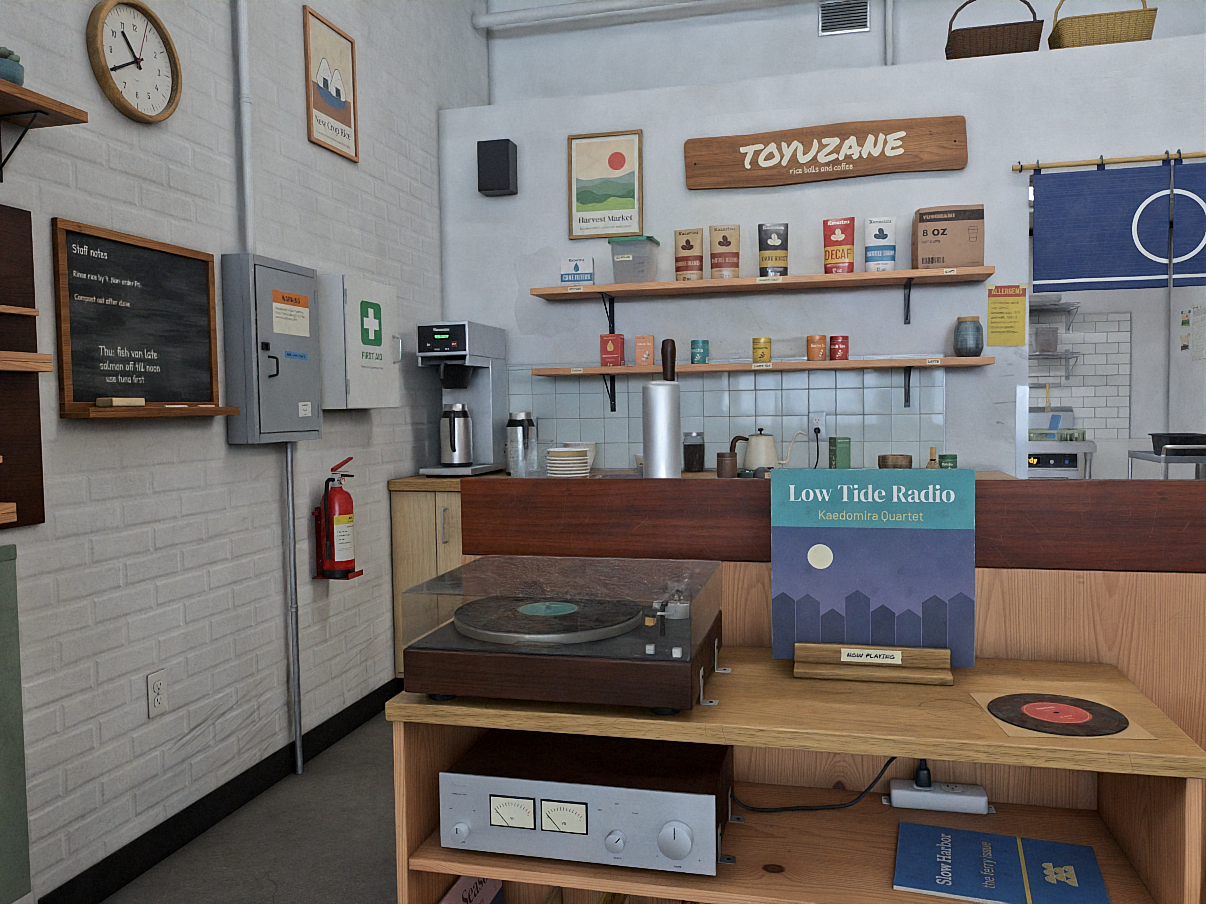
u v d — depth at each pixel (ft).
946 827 4.872
